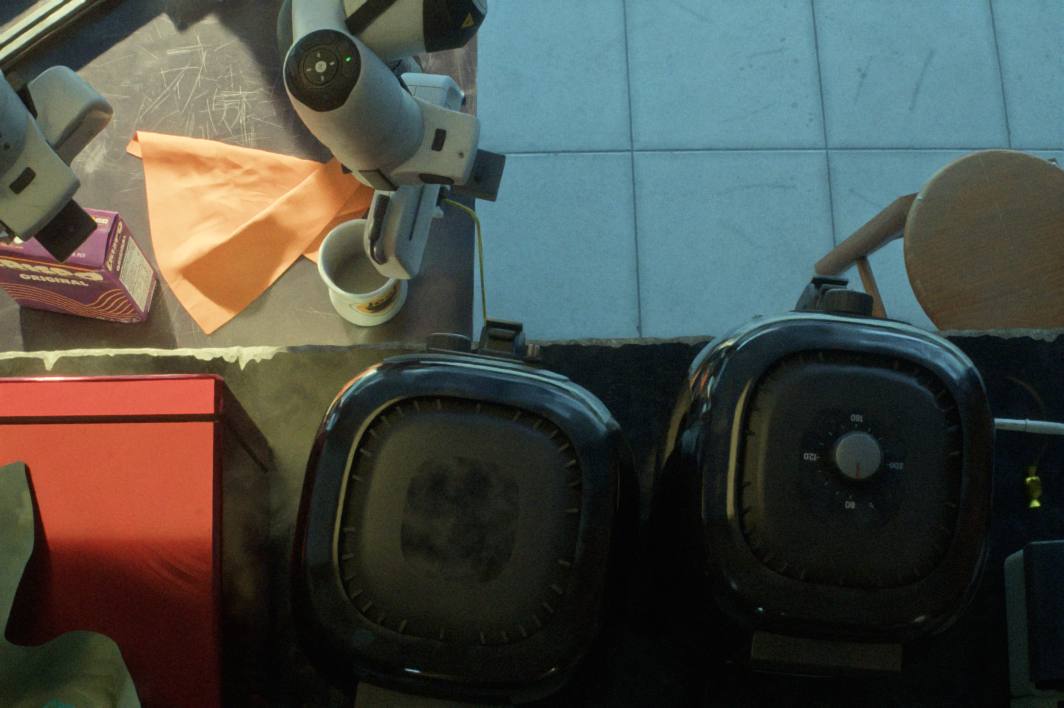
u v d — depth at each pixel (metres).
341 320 1.909
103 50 1.994
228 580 1.352
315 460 1.317
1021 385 1.651
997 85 2.794
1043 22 2.826
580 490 1.302
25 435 1.346
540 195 2.739
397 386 1.316
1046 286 2.237
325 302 1.915
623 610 1.359
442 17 1.465
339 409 1.321
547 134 2.766
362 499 1.291
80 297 1.828
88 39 1.998
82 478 1.337
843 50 2.807
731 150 2.760
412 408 1.313
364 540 1.281
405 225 1.601
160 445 1.344
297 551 1.305
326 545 1.283
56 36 1.999
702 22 2.818
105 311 1.865
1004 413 1.644
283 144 1.962
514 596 1.269
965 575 1.295
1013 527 1.615
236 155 1.947
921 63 2.803
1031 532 1.613
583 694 1.357
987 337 1.663
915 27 2.820
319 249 1.929
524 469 1.293
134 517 1.329
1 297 1.915
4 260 1.720
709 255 2.715
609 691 1.576
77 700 1.278
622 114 2.775
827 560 1.287
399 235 1.592
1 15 2.007
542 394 1.317
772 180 2.747
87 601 1.312
